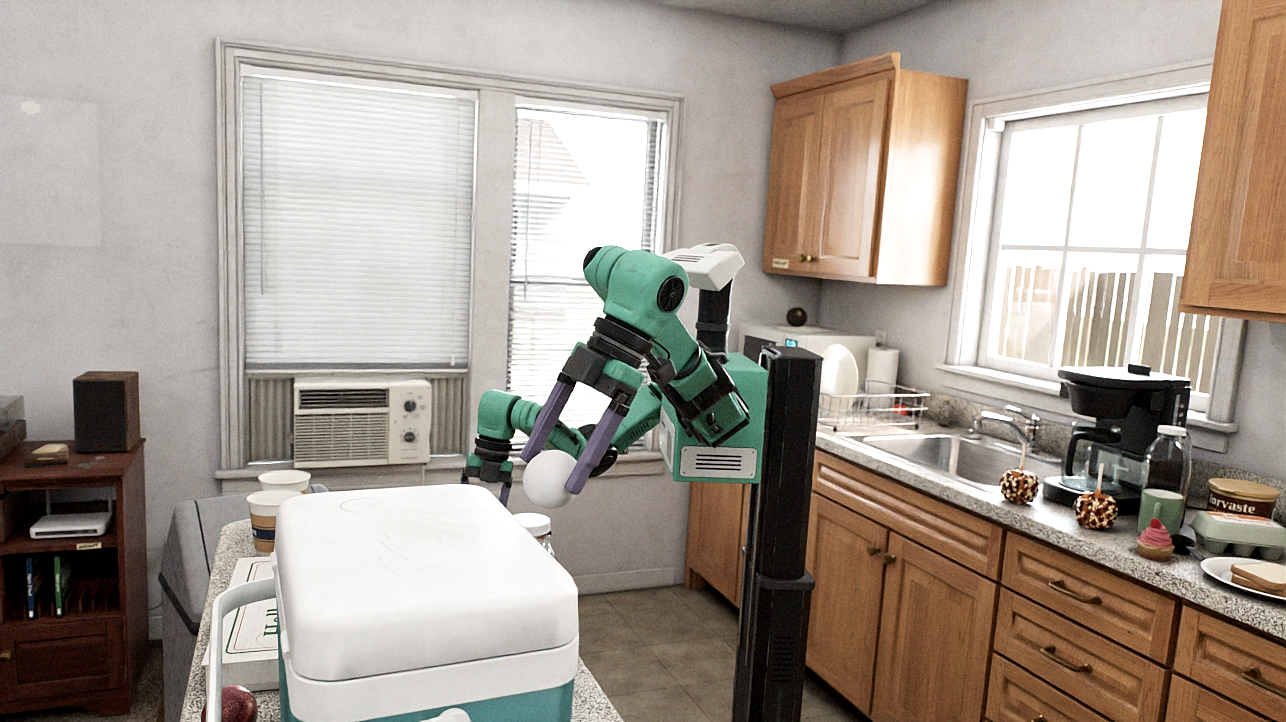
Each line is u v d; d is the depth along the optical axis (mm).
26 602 2526
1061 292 2781
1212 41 2245
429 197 3233
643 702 2840
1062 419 2682
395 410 3155
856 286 3645
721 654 3204
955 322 3085
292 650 676
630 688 2925
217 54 2870
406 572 750
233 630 1151
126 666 2584
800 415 1593
